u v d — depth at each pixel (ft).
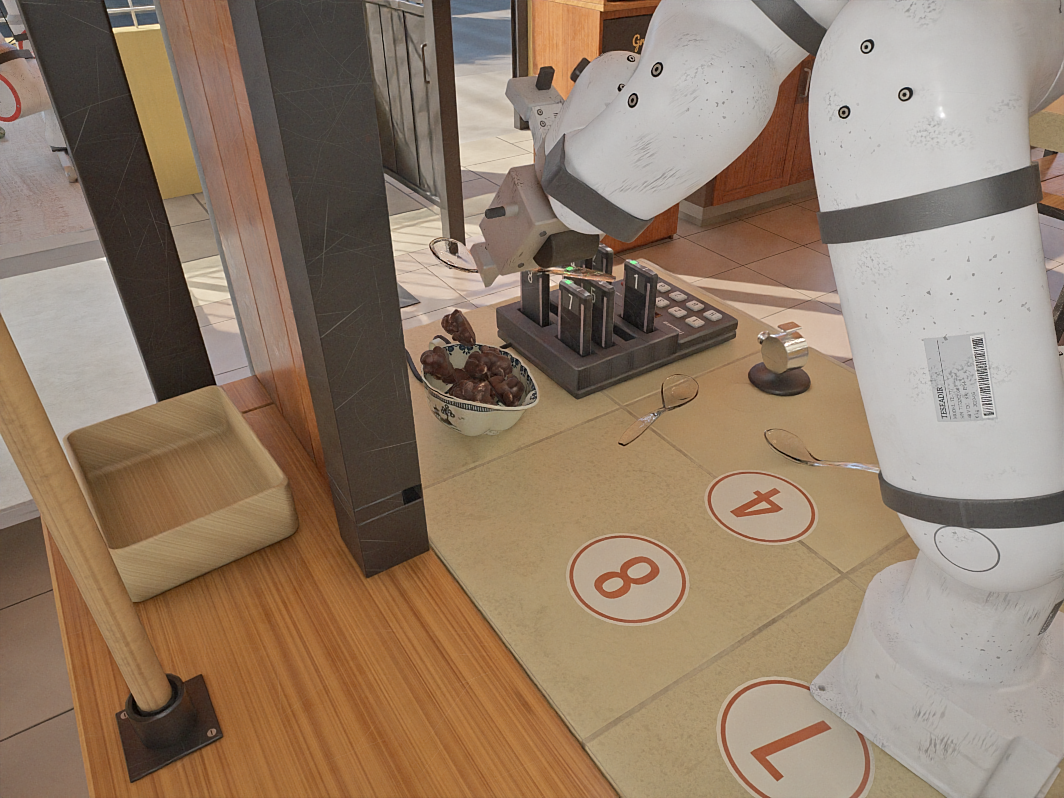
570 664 1.892
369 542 2.066
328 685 1.850
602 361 2.788
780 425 2.701
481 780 1.651
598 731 1.748
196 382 2.657
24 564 6.560
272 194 1.641
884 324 1.040
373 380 1.823
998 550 1.071
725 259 11.584
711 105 1.348
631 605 2.040
